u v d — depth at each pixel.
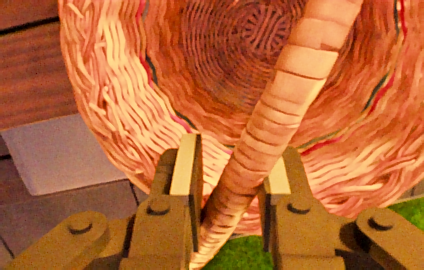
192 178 0.112
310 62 0.093
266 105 0.100
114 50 0.251
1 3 0.446
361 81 0.307
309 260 0.076
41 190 0.951
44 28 0.470
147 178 0.251
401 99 0.252
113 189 1.552
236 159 0.109
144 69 0.288
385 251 0.084
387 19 0.283
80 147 0.899
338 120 0.305
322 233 0.089
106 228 0.094
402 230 0.089
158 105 0.285
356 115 0.299
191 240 0.112
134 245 0.089
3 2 0.446
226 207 0.115
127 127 0.247
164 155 0.130
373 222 0.090
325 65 0.094
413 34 0.253
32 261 0.085
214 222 0.121
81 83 0.237
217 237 0.125
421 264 0.080
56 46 0.483
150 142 0.256
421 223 1.899
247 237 1.807
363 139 0.265
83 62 0.236
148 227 0.093
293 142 0.314
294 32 0.095
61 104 0.525
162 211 0.096
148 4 0.285
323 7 0.091
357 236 0.092
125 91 0.257
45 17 0.463
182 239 0.089
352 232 0.096
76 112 0.534
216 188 0.118
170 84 0.318
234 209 0.115
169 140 0.270
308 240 0.088
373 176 0.235
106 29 0.242
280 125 0.100
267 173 0.110
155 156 0.252
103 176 0.954
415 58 0.247
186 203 0.107
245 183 0.109
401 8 0.258
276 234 0.093
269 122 0.100
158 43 0.312
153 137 0.263
